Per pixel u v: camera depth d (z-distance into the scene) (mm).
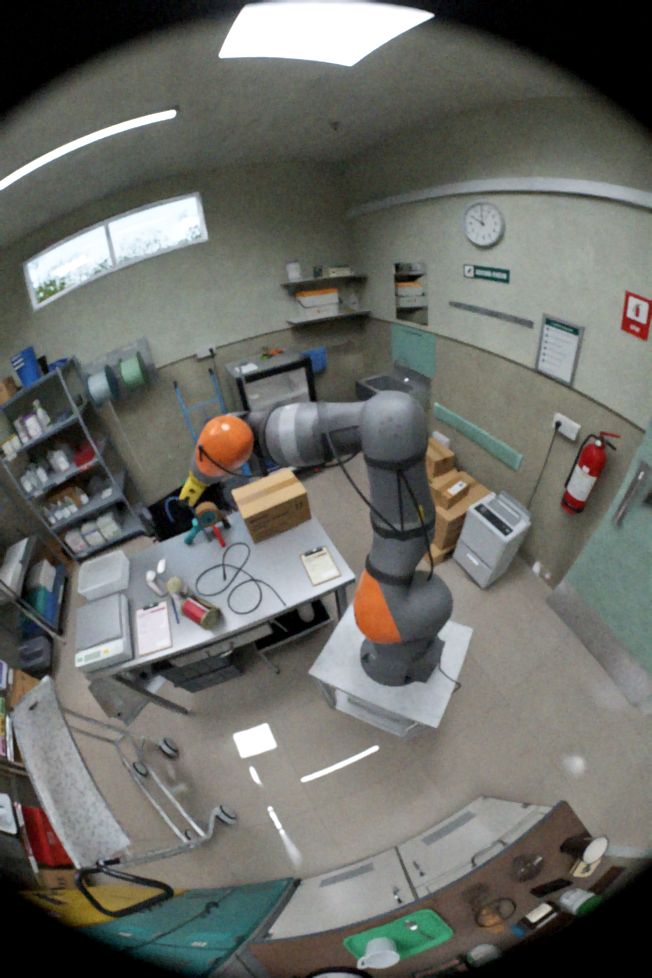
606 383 968
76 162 507
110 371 1965
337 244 2202
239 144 1058
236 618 1049
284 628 1455
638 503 891
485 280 1344
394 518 577
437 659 761
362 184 1641
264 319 2428
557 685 1235
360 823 918
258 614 1055
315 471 2955
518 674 1372
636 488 888
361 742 1279
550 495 1573
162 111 435
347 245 2237
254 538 1294
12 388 1474
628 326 717
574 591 1397
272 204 1765
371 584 632
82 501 2238
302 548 1264
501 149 635
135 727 1349
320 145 1247
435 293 1760
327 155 1455
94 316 1744
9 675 1004
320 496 2772
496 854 304
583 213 572
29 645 1541
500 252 1137
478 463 2130
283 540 1309
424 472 537
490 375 1689
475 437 2031
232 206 1663
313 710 1451
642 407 819
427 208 1345
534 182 642
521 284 1148
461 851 443
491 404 1788
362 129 985
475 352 1716
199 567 1245
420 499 556
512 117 404
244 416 741
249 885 580
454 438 2286
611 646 1123
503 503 1762
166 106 414
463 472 2119
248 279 2144
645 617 888
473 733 1190
